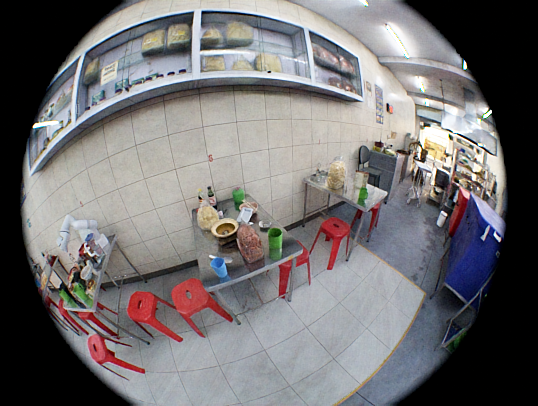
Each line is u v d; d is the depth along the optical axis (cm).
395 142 313.5
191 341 80.9
